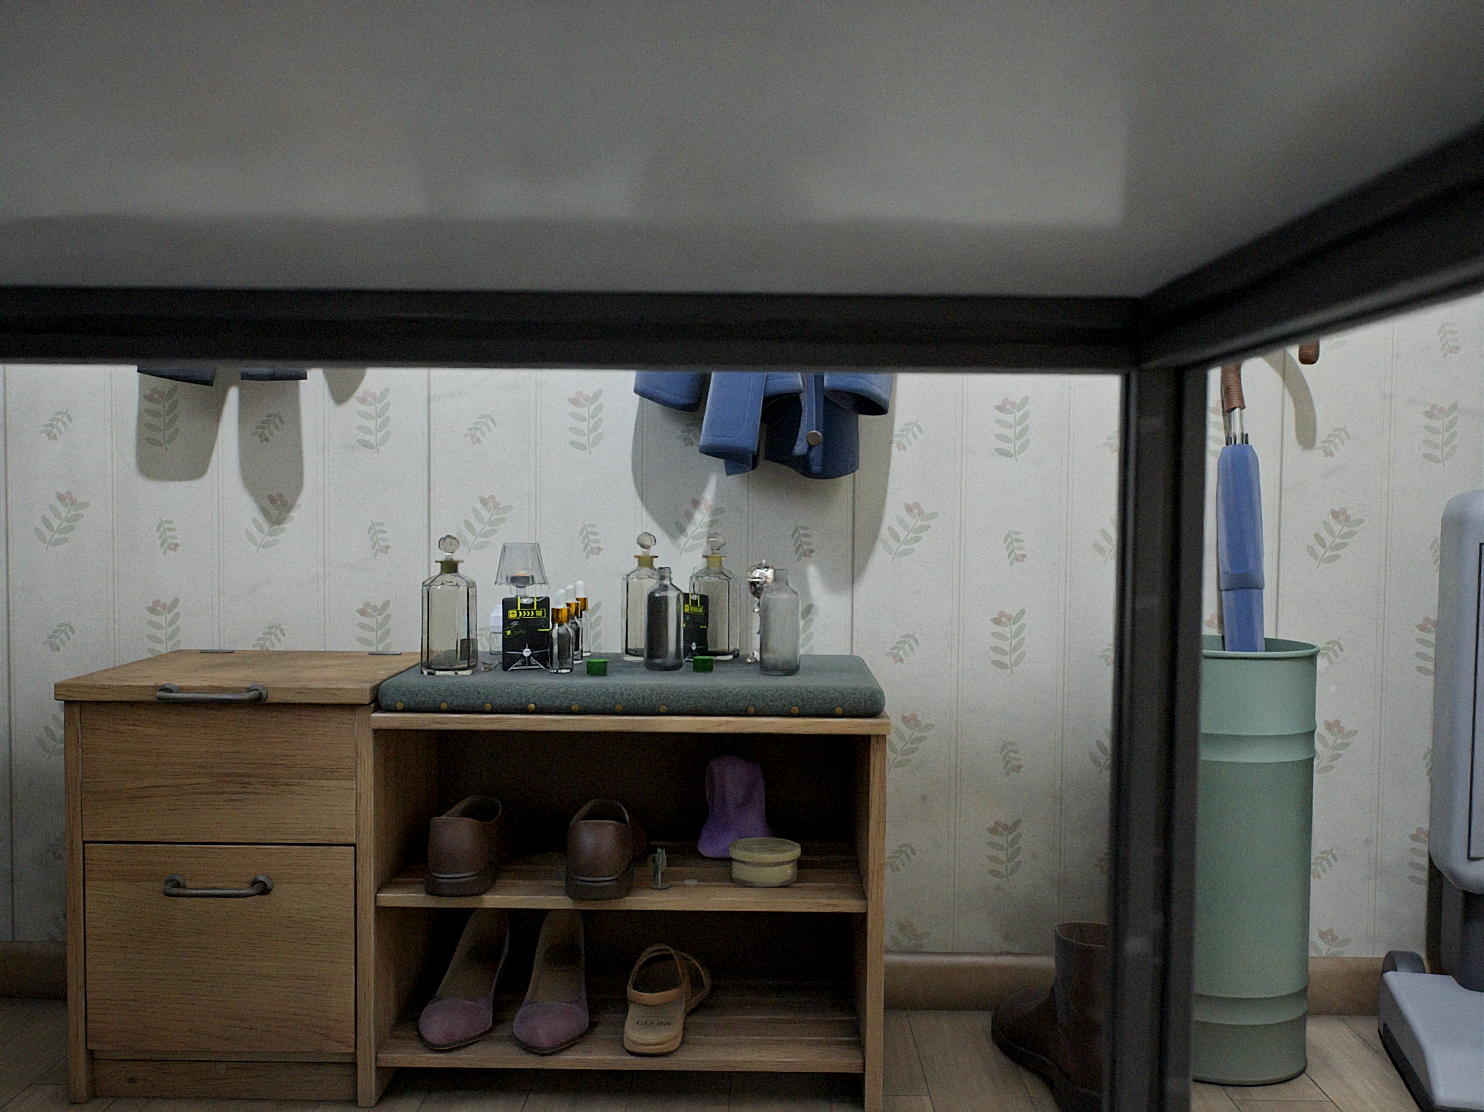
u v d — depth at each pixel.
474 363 0.727
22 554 1.765
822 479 1.753
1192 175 0.453
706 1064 1.475
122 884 1.463
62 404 1.756
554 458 1.755
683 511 1.757
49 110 0.389
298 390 1.753
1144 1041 0.742
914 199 0.493
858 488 1.754
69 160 0.448
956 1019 1.740
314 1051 1.470
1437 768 1.644
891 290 0.711
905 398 1.748
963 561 1.757
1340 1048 1.660
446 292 0.724
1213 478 1.750
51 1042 1.639
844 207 0.508
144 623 1.769
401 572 1.763
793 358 0.725
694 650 1.614
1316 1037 1.693
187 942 1.465
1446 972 1.690
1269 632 1.758
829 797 1.750
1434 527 1.751
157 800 1.458
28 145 0.429
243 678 1.485
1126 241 0.570
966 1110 1.481
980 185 0.470
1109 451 1.749
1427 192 0.415
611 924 1.759
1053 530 1.754
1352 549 1.753
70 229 0.567
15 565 1.766
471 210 0.520
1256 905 1.540
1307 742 1.561
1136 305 0.724
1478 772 1.564
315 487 1.759
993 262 0.624
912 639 1.762
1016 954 1.777
